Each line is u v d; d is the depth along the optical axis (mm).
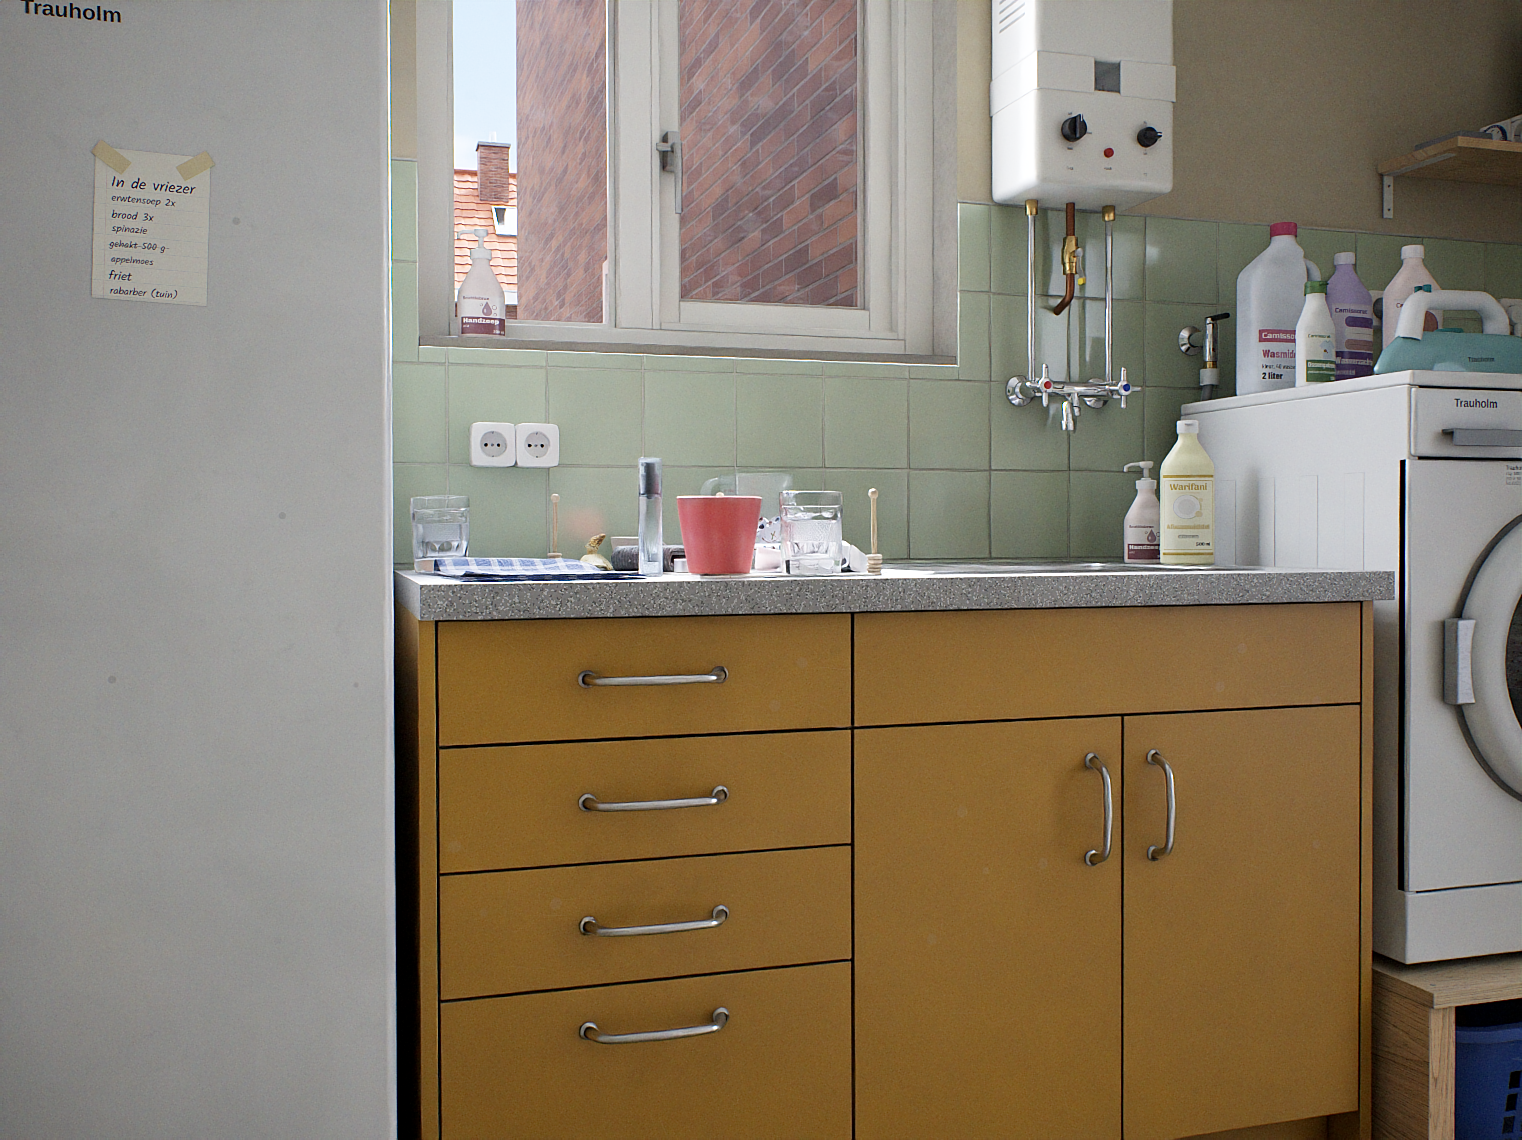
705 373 2260
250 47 1412
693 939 1663
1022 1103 1799
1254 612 1894
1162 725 1853
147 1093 1398
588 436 2202
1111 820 1780
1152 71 2311
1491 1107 2040
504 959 1596
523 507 2173
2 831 1355
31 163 1354
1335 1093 1946
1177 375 2524
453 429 2139
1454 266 2708
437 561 1823
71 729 1372
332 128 1437
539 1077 1610
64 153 1362
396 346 2112
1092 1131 1831
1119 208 2441
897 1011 1744
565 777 1614
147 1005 1397
